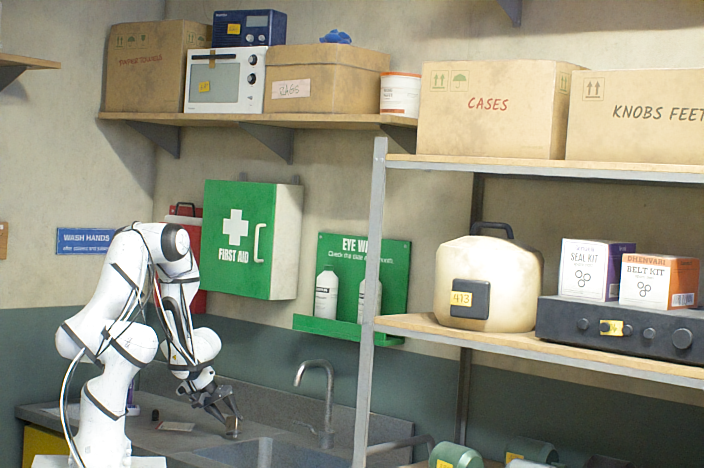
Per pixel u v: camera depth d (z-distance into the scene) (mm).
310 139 3323
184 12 3717
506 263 2409
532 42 2812
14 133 3366
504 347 2336
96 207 3629
